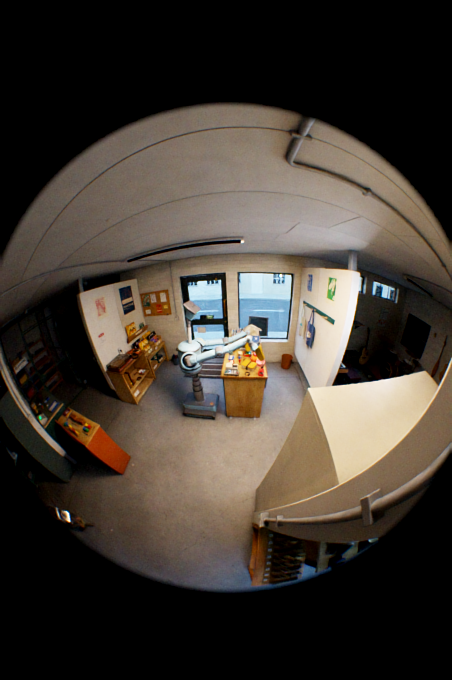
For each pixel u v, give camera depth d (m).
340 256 1.651
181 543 0.584
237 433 2.102
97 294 1.945
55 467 0.611
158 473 1.458
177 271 2.916
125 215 0.432
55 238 0.233
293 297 2.958
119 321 2.627
